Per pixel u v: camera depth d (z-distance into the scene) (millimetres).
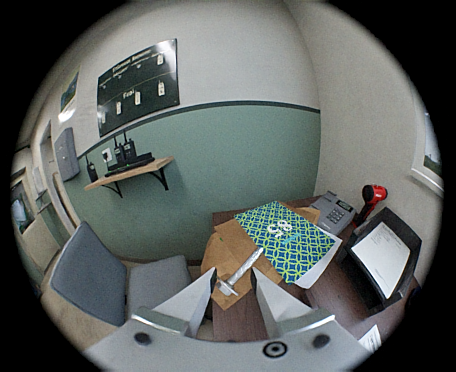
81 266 199
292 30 225
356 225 324
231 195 763
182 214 797
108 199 688
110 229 823
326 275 225
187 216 807
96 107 373
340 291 163
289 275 263
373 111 184
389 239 145
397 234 129
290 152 666
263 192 773
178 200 747
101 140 493
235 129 591
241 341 130
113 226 808
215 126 576
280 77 452
